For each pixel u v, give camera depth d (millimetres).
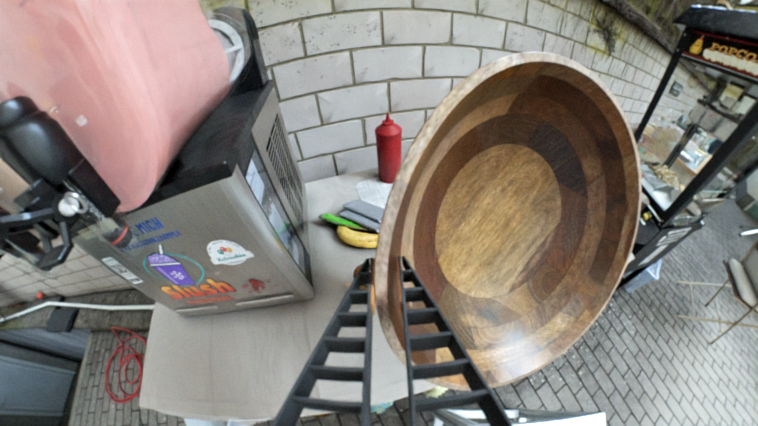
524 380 815
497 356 192
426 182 170
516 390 788
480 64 714
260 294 419
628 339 771
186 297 367
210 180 213
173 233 247
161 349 368
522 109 164
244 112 310
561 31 618
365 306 487
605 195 179
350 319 107
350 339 91
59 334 780
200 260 301
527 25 603
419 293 119
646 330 758
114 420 489
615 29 593
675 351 582
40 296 660
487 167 208
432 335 90
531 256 239
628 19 534
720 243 935
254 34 344
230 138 245
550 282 226
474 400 66
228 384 343
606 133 145
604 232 187
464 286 229
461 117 141
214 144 241
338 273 548
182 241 263
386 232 116
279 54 542
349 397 348
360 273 133
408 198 144
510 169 214
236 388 340
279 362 394
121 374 706
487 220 227
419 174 145
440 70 708
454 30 602
